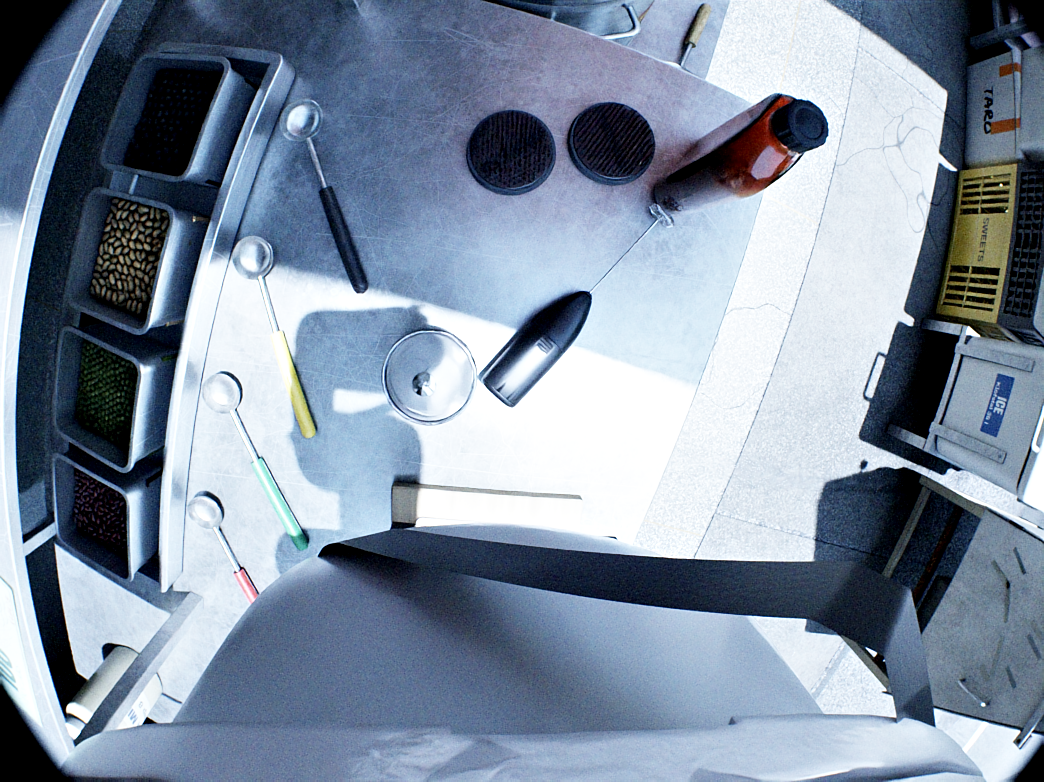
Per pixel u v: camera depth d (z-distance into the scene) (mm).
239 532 510
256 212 451
